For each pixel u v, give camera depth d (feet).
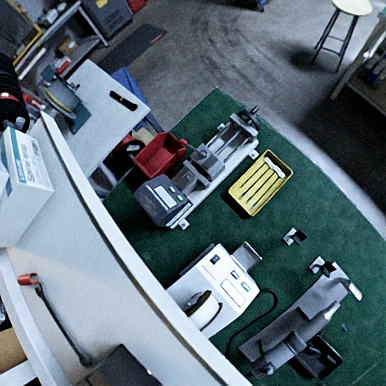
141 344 0.641
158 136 2.204
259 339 1.651
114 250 0.748
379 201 3.601
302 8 5.208
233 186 2.044
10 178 0.730
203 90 5.639
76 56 7.433
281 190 1.920
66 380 0.783
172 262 2.113
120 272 0.723
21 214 0.841
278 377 1.499
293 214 1.838
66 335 0.727
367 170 3.829
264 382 1.527
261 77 5.172
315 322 1.297
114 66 7.132
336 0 2.844
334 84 4.447
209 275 1.534
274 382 1.496
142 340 0.644
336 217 1.686
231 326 1.788
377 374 1.155
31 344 0.806
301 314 1.466
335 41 4.619
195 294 1.513
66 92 2.122
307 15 5.094
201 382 0.547
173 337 0.615
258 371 1.308
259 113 4.993
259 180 1.997
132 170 2.483
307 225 1.772
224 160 1.939
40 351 0.810
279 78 4.998
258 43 5.434
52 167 0.960
